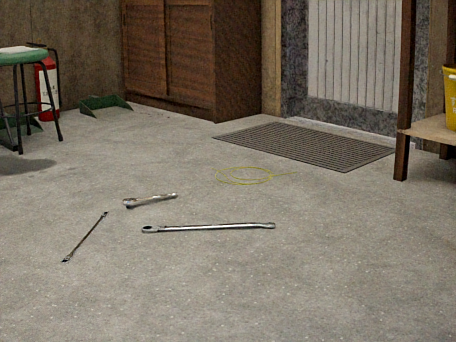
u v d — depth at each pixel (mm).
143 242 1627
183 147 2548
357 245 1582
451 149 2346
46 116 3090
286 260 1509
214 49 2831
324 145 2524
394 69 2546
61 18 3182
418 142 2466
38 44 2989
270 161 2335
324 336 1169
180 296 1341
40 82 3030
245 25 2932
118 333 1190
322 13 2775
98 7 3330
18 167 2314
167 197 1937
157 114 3191
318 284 1382
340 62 2768
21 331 1182
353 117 2776
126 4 3326
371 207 1846
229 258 1527
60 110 3326
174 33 3087
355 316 1237
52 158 2427
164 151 2494
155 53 3223
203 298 1332
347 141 2580
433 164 2270
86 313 1264
